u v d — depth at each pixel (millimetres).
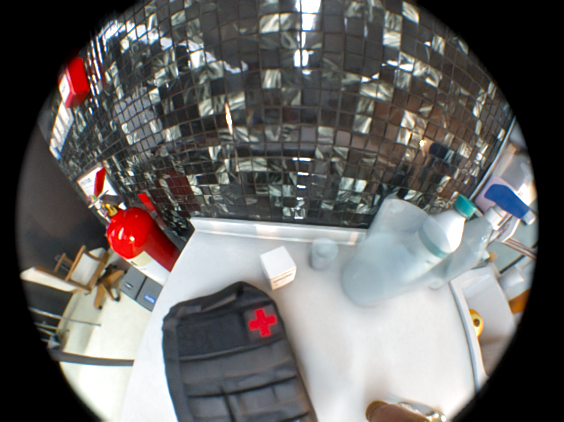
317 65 94
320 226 280
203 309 128
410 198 196
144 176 239
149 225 269
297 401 71
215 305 133
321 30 61
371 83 94
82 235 749
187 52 79
